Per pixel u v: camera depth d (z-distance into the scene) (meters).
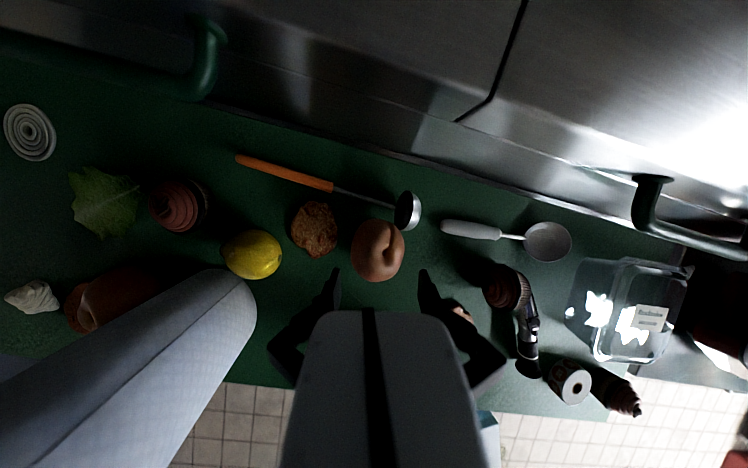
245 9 0.107
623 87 0.129
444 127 0.186
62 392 0.116
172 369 0.165
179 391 0.165
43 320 0.281
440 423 0.082
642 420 1.773
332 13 0.109
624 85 0.128
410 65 0.120
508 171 0.268
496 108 0.137
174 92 0.125
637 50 0.121
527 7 0.112
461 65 0.121
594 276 0.366
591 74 0.125
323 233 0.294
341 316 0.139
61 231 0.265
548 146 0.170
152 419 0.142
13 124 0.239
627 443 1.801
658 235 0.183
